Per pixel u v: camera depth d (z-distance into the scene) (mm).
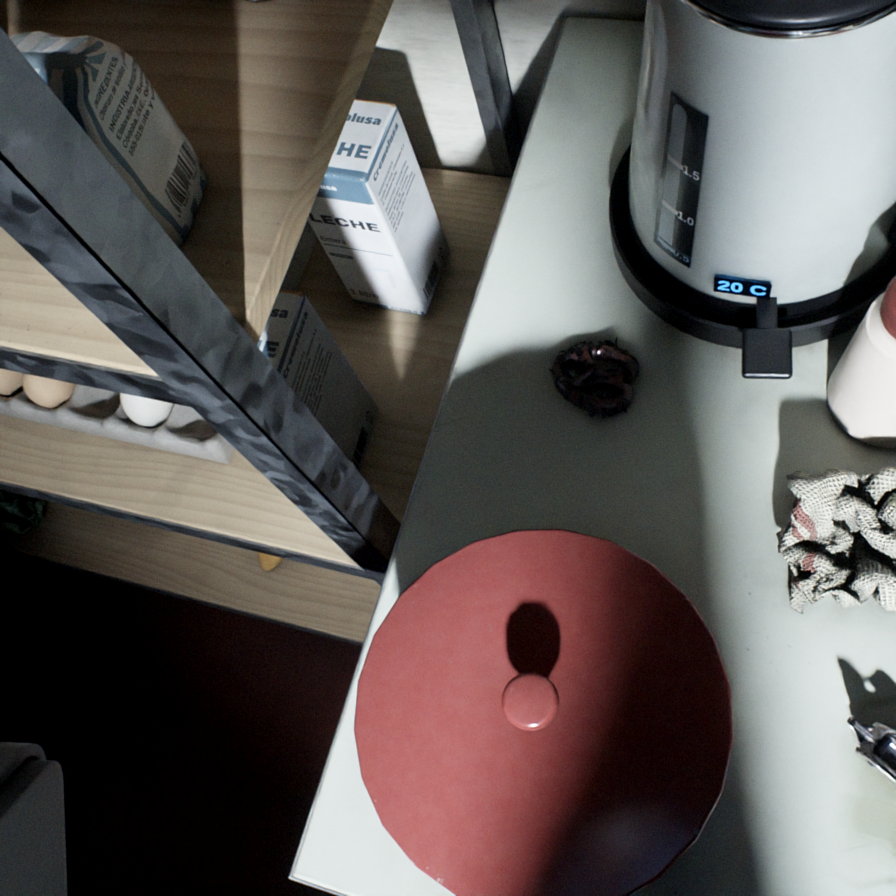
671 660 430
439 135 889
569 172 647
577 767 419
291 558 826
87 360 489
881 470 506
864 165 464
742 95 429
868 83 420
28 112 319
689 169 485
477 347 610
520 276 624
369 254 785
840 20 389
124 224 375
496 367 602
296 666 1346
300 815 1270
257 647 1367
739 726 499
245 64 544
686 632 434
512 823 416
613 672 431
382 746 440
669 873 479
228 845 1272
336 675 1331
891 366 475
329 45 538
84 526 1376
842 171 462
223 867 1263
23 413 878
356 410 783
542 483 568
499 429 586
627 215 607
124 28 573
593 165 646
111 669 1396
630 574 449
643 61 484
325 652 1346
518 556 462
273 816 1276
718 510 543
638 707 424
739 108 436
